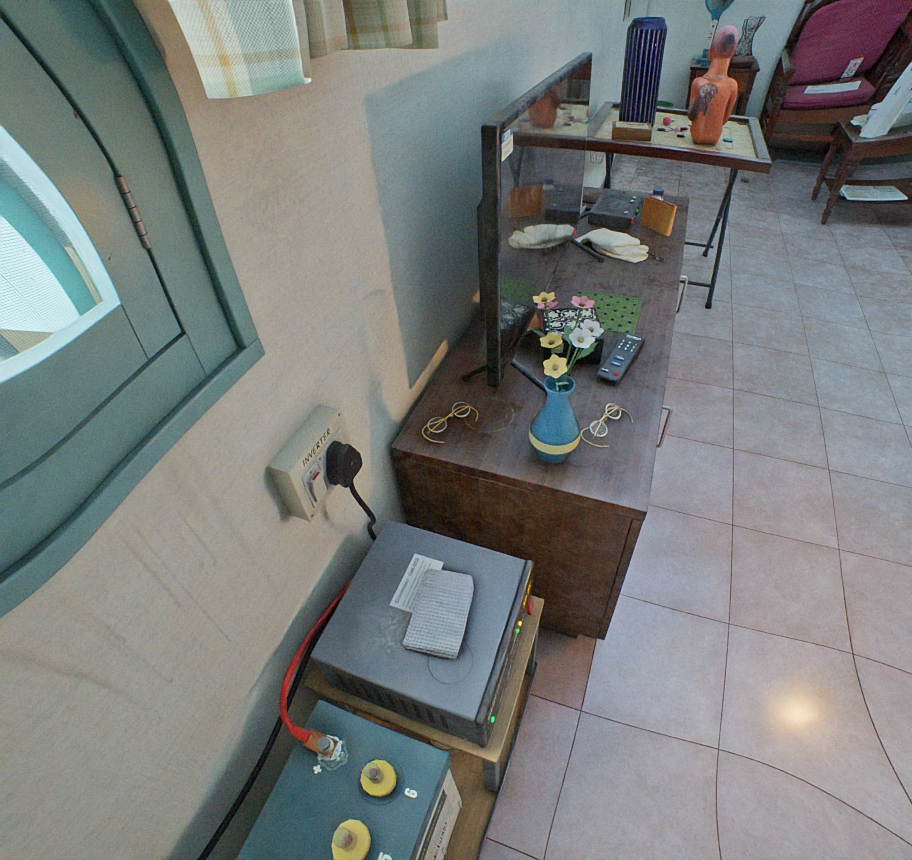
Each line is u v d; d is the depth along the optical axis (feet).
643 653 3.880
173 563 1.663
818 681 3.603
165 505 1.589
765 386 6.016
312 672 2.645
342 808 1.924
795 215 9.633
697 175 11.189
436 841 2.350
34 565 1.179
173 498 1.618
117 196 1.223
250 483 1.977
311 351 2.175
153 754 1.701
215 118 1.427
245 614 2.103
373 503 3.080
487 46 3.218
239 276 1.699
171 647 1.704
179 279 1.480
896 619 3.911
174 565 1.669
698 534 4.616
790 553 4.414
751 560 4.395
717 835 3.006
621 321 3.881
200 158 1.419
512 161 2.399
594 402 3.252
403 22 1.428
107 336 1.292
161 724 1.706
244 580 2.057
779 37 11.604
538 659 3.887
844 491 4.854
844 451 5.227
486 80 3.343
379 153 2.342
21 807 1.392
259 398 1.927
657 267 4.466
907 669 3.661
